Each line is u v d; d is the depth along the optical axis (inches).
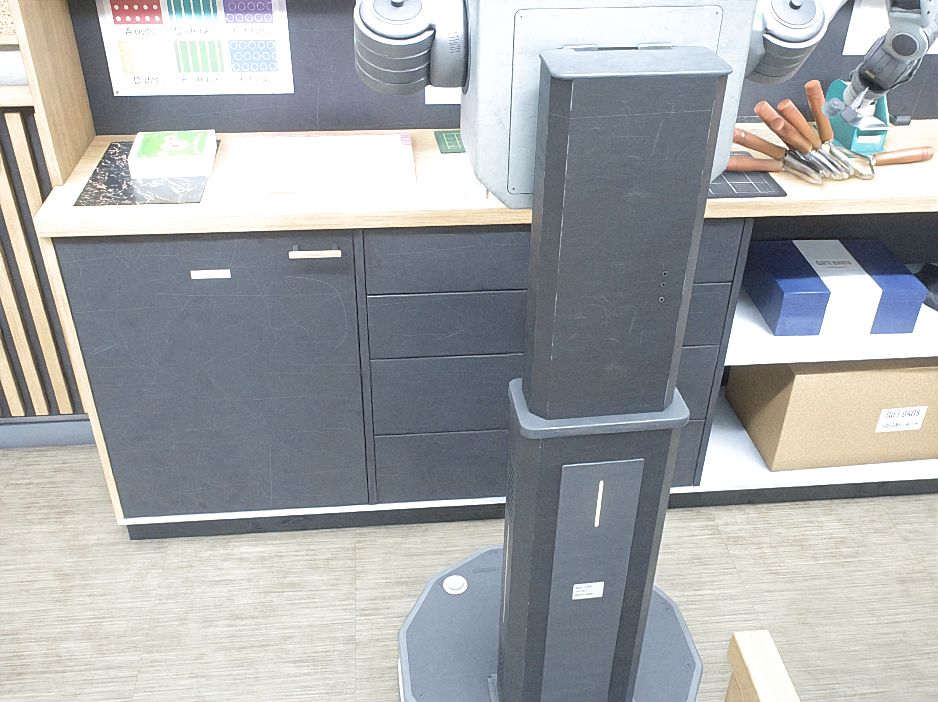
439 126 85.26
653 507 51.90
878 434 92.23
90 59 78.91
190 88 80.90
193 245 71.58
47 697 75.57
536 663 58.09
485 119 43.48
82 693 75.94
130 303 73.80
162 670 77.92
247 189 72.61
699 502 95.21
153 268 72.32
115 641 80.30
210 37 78.69
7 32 77.72
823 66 85.77
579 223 42.02
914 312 85.85
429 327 77.87
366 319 76.82
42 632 80.96
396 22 42.83
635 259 43.49
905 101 88.52
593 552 53.11
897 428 92.10
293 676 77.65
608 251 43.04
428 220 71.54
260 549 89.58
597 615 56.23
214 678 77.36
